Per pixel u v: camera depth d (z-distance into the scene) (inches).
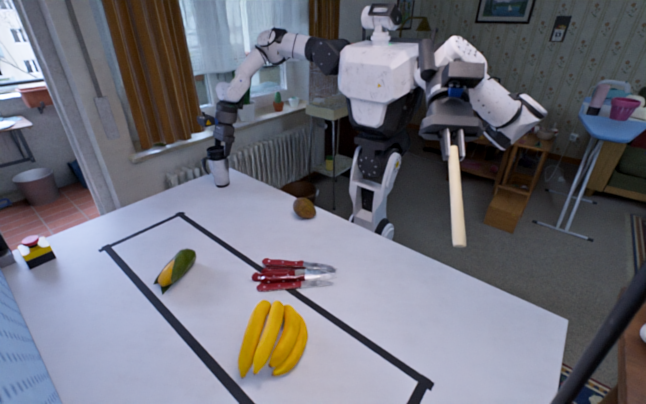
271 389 25.63
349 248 40.99
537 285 77.87
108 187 74.53
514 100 30.36
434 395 25.26
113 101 66.21
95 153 70.34
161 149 75.19
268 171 100.62
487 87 28.65
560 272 81.79
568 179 127.59
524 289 76.74
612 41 118.86
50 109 111.62
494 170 116.78
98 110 64.03
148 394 25.28
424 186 122.20
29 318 31.53
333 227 44.99
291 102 107.76
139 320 31.35
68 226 98.93
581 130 134.74
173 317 31.66
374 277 36.51
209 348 28.75
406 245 91.17
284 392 25.43
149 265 38.16
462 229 21.79
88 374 26.67
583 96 130.14
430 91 26.74
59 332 30.16
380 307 32.79
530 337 29.79
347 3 113.67
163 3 63.20
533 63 136.53
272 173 102.73
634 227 98.61
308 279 35.91
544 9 127.65
